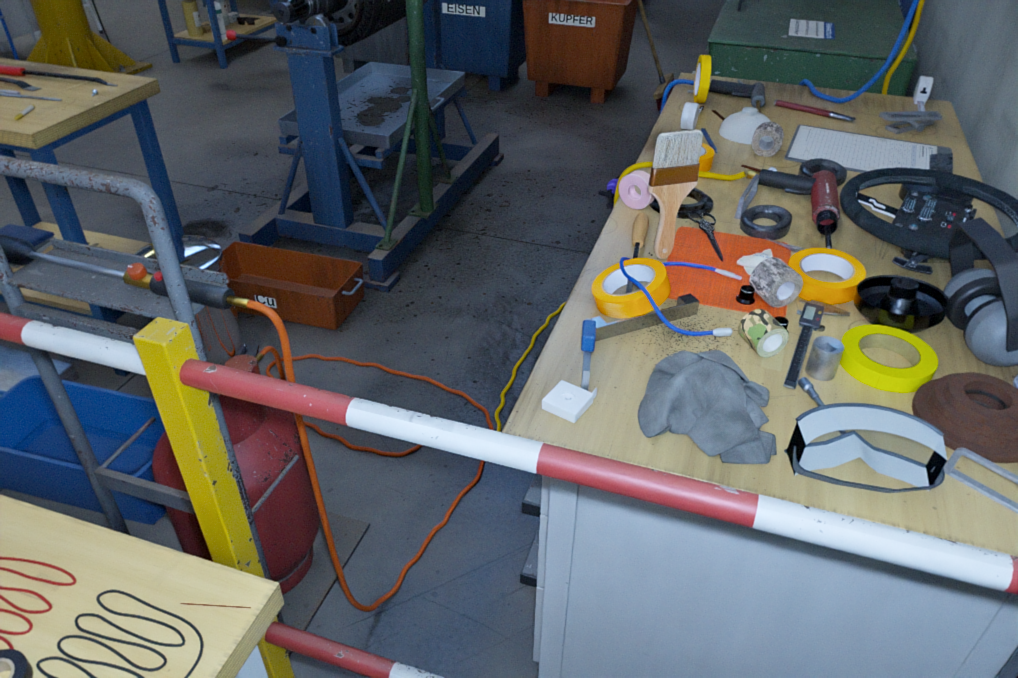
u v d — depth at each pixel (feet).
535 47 14.149
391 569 5.872
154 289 3.717
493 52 14.473
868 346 3.580
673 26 19.122
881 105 6.320
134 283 3.761
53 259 3.899
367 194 9.093
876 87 6.962
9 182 8.363
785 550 3.159
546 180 11.642
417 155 9.316
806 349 3.532
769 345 3.526
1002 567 1.941
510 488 6.558
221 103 14.247
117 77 7.212
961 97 6.641
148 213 3.247
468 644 5.368
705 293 3.939
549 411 3.194
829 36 7.277
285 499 5.072
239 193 11.165
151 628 2.691
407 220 9.624
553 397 3.197
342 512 6.324
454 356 8.055
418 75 8.699
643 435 3.089
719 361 3.110
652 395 3.174
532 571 4.182
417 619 5.524
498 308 8.798
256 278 9.246
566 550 3.600
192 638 2.662
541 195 11.217
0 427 6.512
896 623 3.194
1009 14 5.766
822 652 3.449
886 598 3.130
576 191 11.340
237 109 13.998
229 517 3.030
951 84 7.087
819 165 5.178
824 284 3.825
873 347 3.588
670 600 3.585
